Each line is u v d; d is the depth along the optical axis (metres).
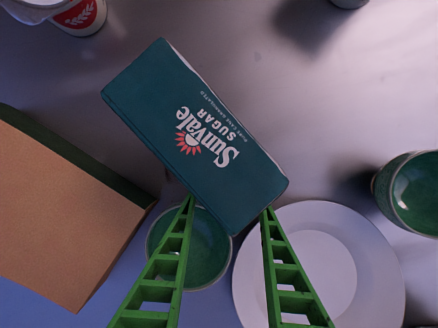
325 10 0.299
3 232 0.237
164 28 0.296
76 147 0.284
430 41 0.301
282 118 0.300
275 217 0.152
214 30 0.297
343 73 0.300
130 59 0.296
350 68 0.300
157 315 0.108
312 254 0.299
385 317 0.287
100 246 0.238
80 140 0.296
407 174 0.289
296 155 0.301
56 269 0.238
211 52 0.297
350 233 0.289
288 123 0.300
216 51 0.297
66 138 0.296
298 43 0.299
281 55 0.299
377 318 0.289
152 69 0.122
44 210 0.237
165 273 0.136
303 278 0.124
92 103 0.296
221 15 0.297
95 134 0.297
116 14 0.295
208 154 0.123
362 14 0.299
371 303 0.291
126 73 0.122
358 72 0.301
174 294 0.115
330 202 0.281
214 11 0.296
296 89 0.300
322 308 0.113
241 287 0.284
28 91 0.294
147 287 0.119
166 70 0.122
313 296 0.117
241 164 0.123
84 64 0.295
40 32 0.294
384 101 0.302
